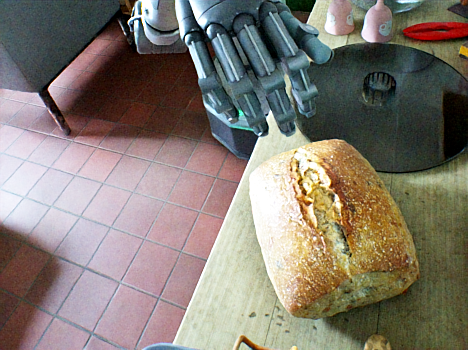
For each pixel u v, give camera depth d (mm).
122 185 1543
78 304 1216
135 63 2178
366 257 381
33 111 1989
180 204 1436
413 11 823
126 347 1104
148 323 1143
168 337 1107
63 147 1756
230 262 476
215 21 334
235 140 1426
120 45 2348
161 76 2049
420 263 442
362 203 408
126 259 1305
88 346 1121
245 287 451
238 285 454
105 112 1897
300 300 379
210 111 1457
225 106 342
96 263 1310
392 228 400
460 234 460
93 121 1860
